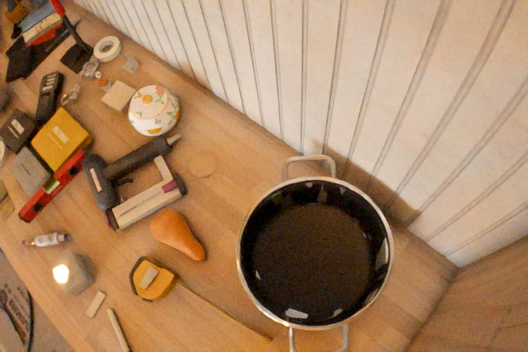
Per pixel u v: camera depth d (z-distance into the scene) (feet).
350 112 1.826
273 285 2.333
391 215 2.425
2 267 5.521
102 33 3.295
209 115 2.845
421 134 1.559
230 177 2.643
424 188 1.877
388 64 1.371
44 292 2.393
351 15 1.298
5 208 2.665
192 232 2.511
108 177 2.578
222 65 2.400
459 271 2.233
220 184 2.628
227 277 2.382
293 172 2.625
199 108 2.875
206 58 2.480
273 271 2.367
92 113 2.942
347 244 2.397
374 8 1.193
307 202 2.490
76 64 3.156
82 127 2.769
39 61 3.246
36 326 5.104
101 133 2.860
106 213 2.497
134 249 2.489
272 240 2.443
